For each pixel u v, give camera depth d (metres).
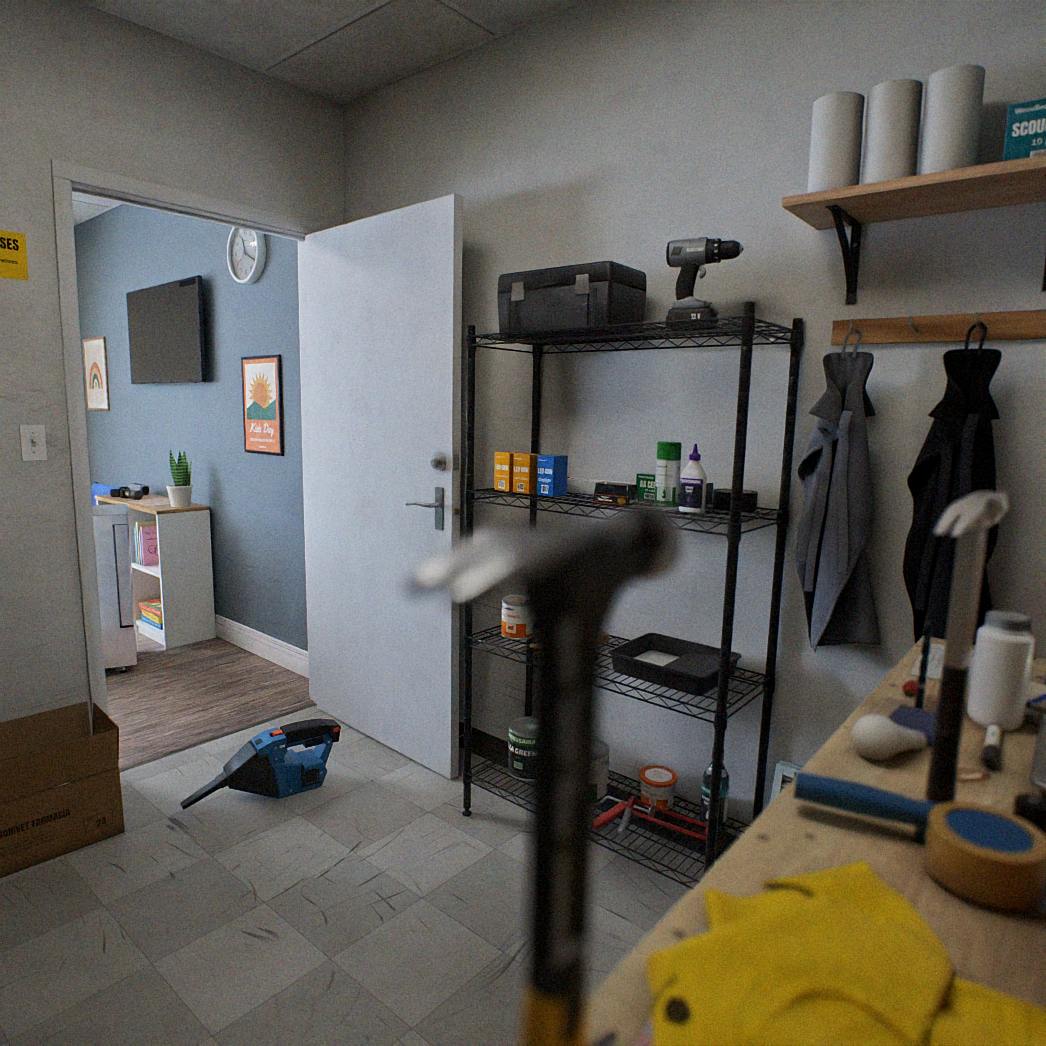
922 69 1.584
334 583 2.959
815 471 1.795
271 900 1.925
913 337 1.647
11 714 2.246
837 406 1.682
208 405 3.916
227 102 2.541
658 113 2.014
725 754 2.098
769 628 1.941
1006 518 1.579
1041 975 0.562
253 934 1.796
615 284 1.879
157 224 4.096
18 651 2.242
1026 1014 0.508
